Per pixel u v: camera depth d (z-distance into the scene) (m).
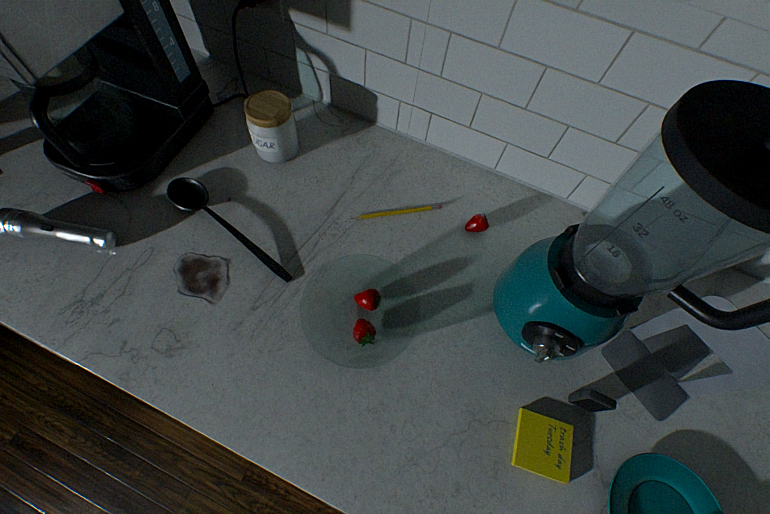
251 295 0.567
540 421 0.508
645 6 0.419
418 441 0.494
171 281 0.567
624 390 0.546
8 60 0.388
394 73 0.635
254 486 1.222
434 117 0.675
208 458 1.248
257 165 0.679
